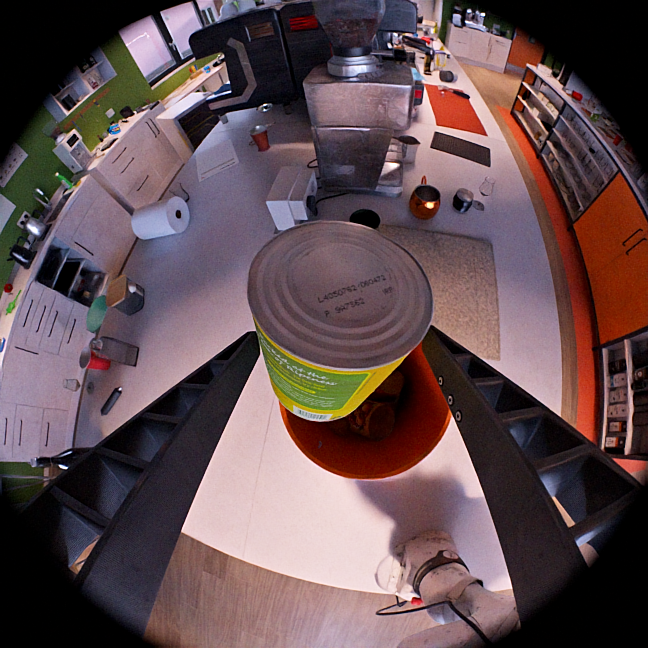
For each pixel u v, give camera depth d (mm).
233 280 760
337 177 748
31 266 1160
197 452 56
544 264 639
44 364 1328
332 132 583
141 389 689
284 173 698
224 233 831
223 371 76
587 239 1332
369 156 643
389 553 466
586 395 1193
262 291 91
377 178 717
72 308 1589
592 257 1290
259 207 848
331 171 728
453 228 720
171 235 880
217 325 719
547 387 530
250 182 906
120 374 718
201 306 748
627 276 919
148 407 58
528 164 1909
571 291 1441
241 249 795
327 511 525
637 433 731
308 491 547
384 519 500
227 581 1141
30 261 1165
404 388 546
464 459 518
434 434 323
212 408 67
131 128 1621
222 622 1001
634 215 774
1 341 955
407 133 908
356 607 1005
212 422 66
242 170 944
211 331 715
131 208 2063
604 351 1165
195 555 1221
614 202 947
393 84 406
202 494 568
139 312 784
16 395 1038
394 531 486
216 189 927
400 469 303
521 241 676
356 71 415
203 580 1146
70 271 1641
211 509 552
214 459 597
